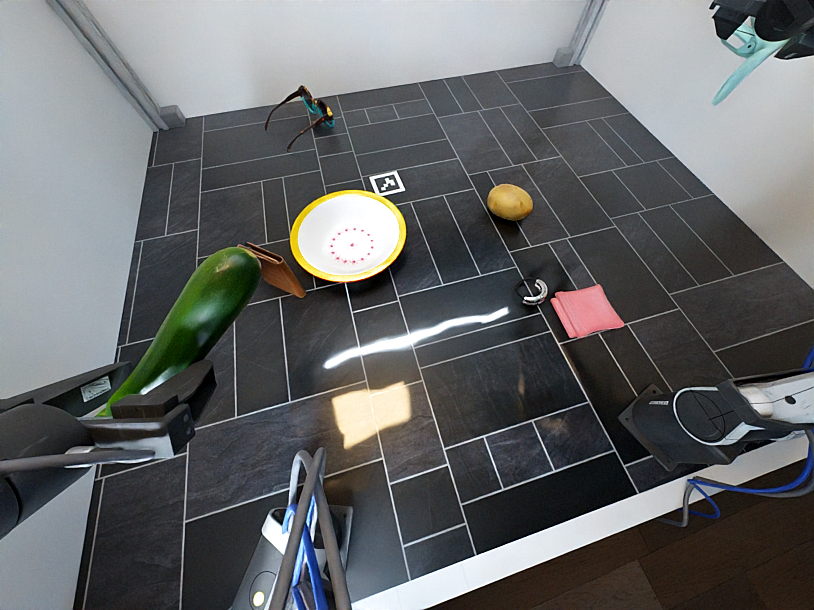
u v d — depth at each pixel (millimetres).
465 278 555
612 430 437
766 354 491
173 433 182
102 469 411
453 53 815
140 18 600
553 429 437
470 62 848
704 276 560
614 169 693
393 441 429
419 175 680
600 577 899
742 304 533
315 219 576
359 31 716
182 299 247
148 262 568
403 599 354
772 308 530
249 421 440
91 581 358
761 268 569
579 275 559
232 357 484
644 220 622
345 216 602
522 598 876
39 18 503
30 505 149
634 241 597
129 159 635
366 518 387
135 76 665
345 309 525
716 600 876
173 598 351
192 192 652
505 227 612
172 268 562
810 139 508
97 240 506
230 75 721
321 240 582
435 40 777
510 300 534
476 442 429
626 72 778
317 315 519
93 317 463
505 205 577
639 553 925
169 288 542
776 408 276
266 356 485
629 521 390
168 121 737
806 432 294
